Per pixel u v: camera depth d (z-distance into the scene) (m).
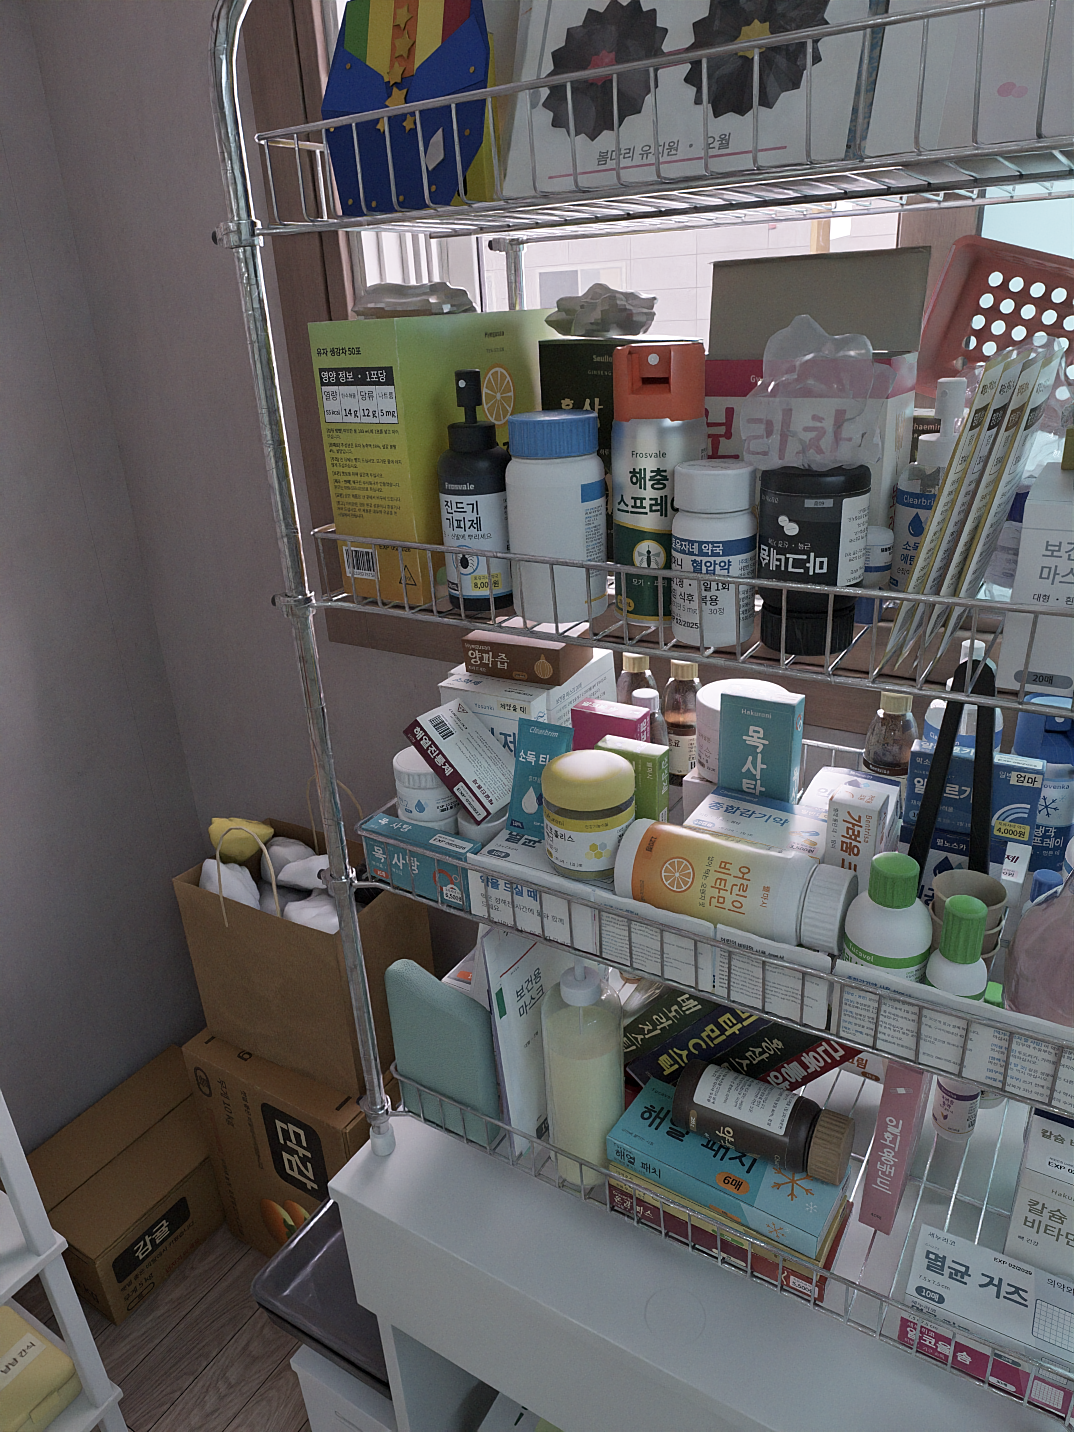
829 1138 0.634
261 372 0.578
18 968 1.520
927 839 0.582
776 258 0.557
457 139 0.466
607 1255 0.731
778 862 0.559
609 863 0.614
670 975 0.596
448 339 0.583
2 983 1.501
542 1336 0.721
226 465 1.405
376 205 0.538
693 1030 0.723
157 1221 1.461
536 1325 0.720
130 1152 1.547
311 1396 1.133
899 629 0.463
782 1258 0.626
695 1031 0.722
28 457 1.400
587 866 0.613
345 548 0.623
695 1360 0.654
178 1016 1.822
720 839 0.586
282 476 0.603
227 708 1.616
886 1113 0.640
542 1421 0.944
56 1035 1.600
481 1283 0.732
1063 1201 0.579
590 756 0.630
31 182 1.336
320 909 1.262
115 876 1.650
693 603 0.498
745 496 0.478
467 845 0.673
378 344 0.551
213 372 1.351
